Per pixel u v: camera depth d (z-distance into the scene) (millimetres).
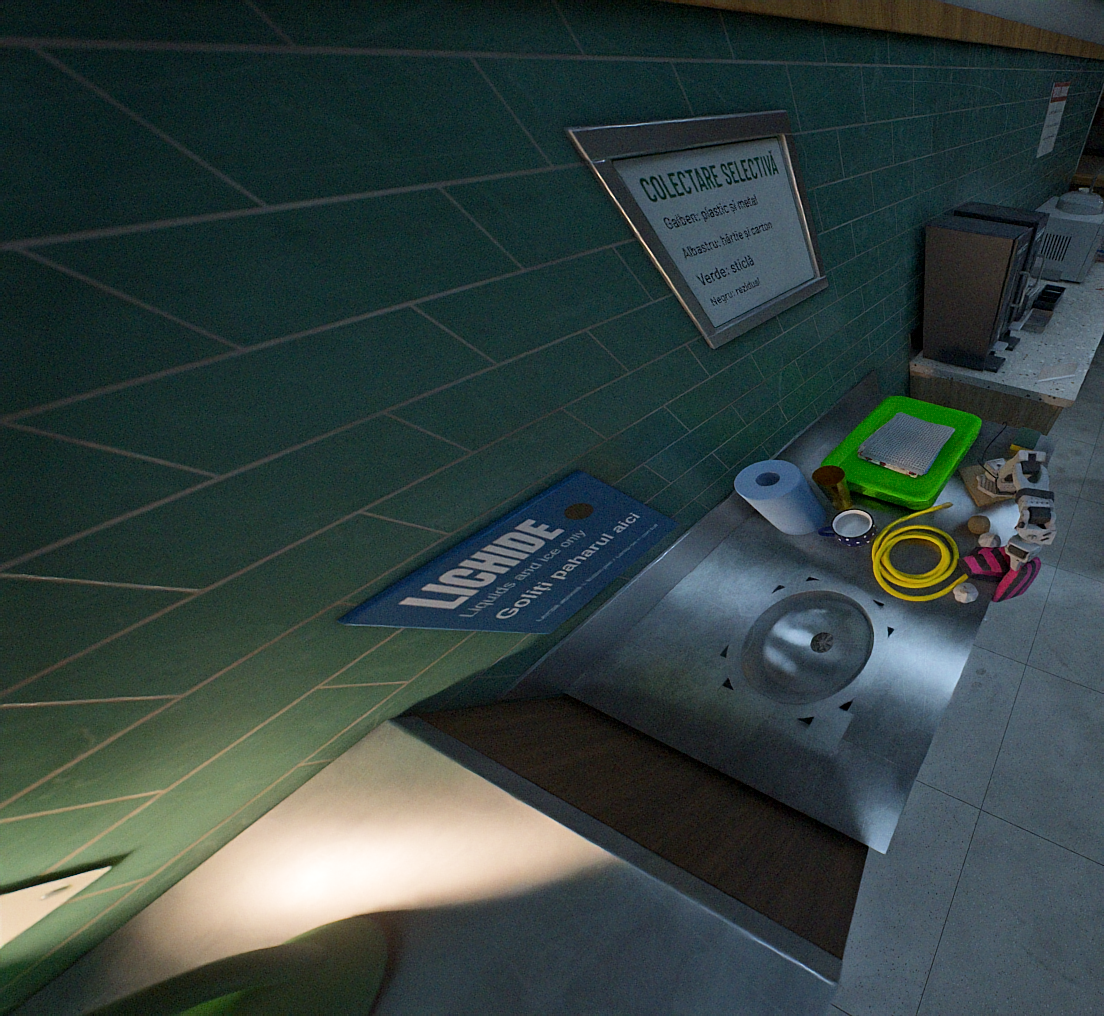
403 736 363
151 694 249
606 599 550
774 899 335
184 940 278
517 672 477
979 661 1389
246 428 236
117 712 241
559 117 293
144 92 174
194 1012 215
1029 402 1162
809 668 669
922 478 803
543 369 357
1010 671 1371
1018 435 934
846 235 653
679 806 411
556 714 500
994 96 896
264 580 268
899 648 615
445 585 358
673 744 517
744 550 719
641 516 525
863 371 943
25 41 153
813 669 669
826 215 590
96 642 224
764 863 374
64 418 190
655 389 468
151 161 182
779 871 371
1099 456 2150
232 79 189
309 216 222
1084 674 1377
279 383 239
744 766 505
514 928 290
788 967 284
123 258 186
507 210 291
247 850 309
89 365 190
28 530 194
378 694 358
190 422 219
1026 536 540
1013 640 1445
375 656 343
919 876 1019
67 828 244
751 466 616
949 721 1259
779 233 525
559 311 348
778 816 464
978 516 756
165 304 199
